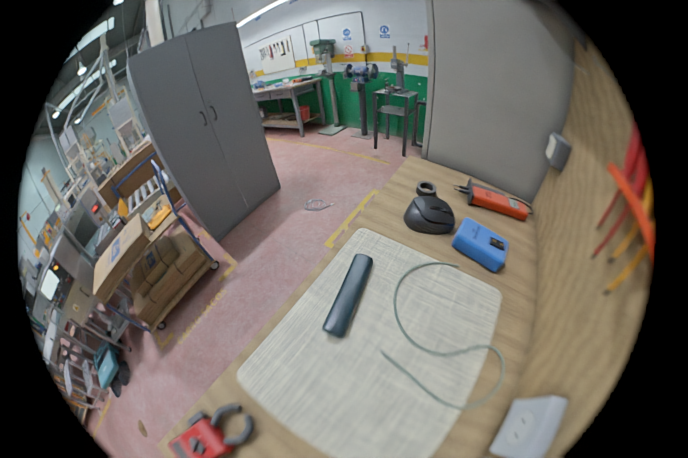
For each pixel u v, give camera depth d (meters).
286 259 1.517
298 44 2.335
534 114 0.277
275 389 0.241
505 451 0.059
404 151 2.283
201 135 1.178
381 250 0.397
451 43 0.298
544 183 0.349
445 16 0.241
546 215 0.314
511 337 0.231
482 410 0.164
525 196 0.441
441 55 0.343
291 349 0.287
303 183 2.150
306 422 0.203
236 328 1.168
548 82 0.182
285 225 1.757
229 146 1.429
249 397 0.229
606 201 0.087
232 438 0.160
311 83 2.787
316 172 2.268
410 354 0.261
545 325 0.187
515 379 0.177
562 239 0.220
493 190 0.445
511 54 0.210
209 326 1.174
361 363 0.263
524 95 0.265
